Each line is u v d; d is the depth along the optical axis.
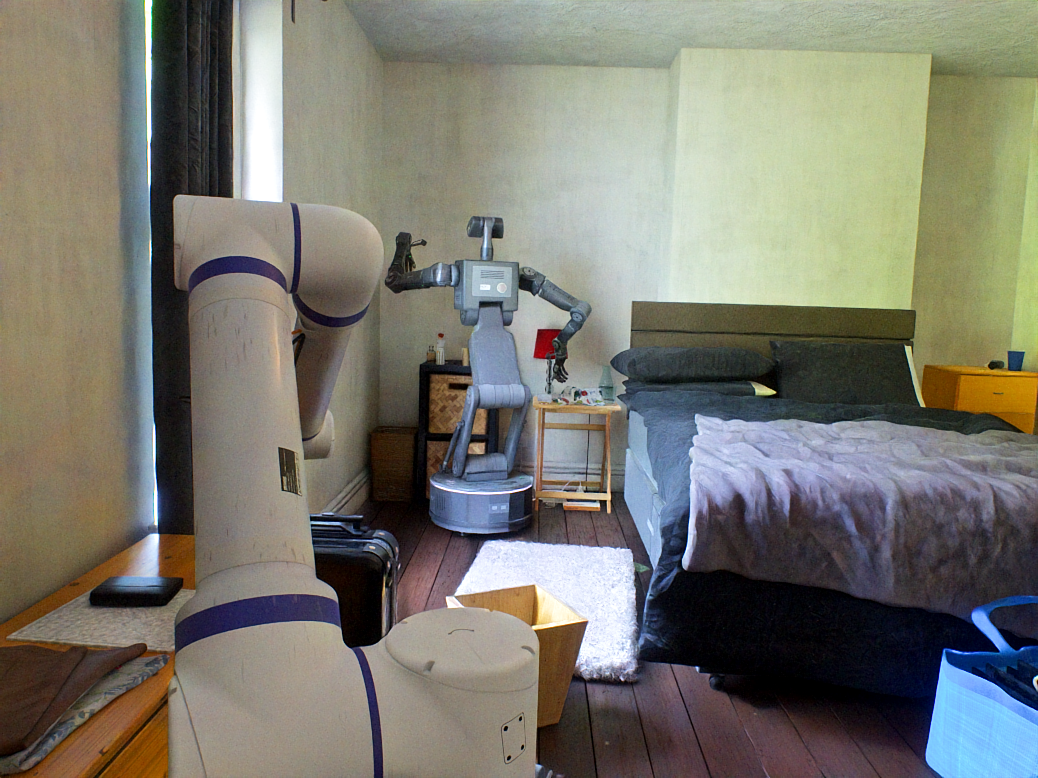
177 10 1.720
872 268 4.192
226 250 0.945
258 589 0.730
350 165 3.826
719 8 3.535
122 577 1.473
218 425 0.833
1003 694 1.747
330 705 0.700
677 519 2.181
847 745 2.062
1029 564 2.144
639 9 3.578
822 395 3.775
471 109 4.516
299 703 0.693
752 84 4.106
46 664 1.162
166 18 1.731
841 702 2.285
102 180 1.676
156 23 1.727
